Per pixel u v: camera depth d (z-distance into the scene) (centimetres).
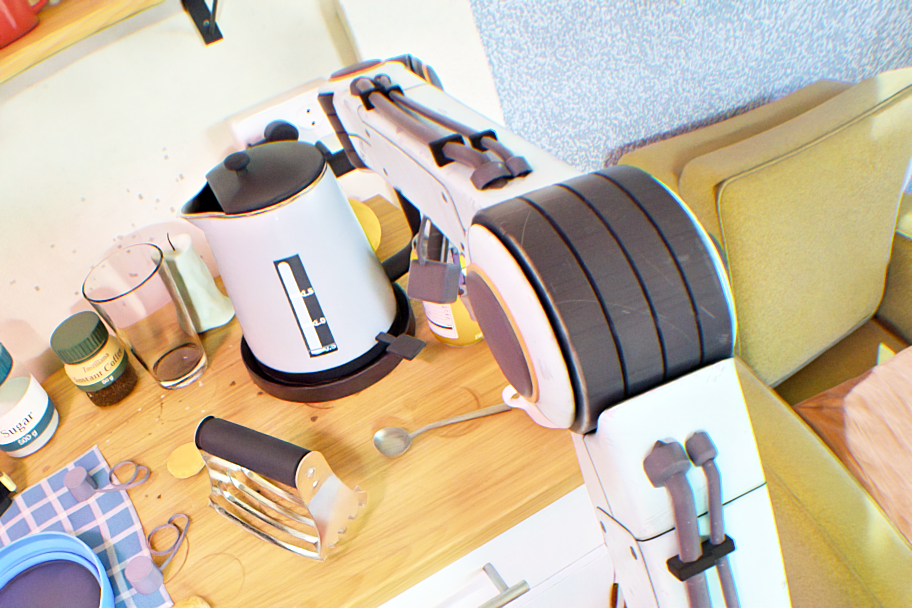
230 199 61.0
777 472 84.5
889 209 86.6
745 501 18.9
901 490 84.1
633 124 95.4
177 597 70.8
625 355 17.5
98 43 64.9
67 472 83.5
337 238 64.4
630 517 20.0
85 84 68.6
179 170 81.9
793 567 87.3
